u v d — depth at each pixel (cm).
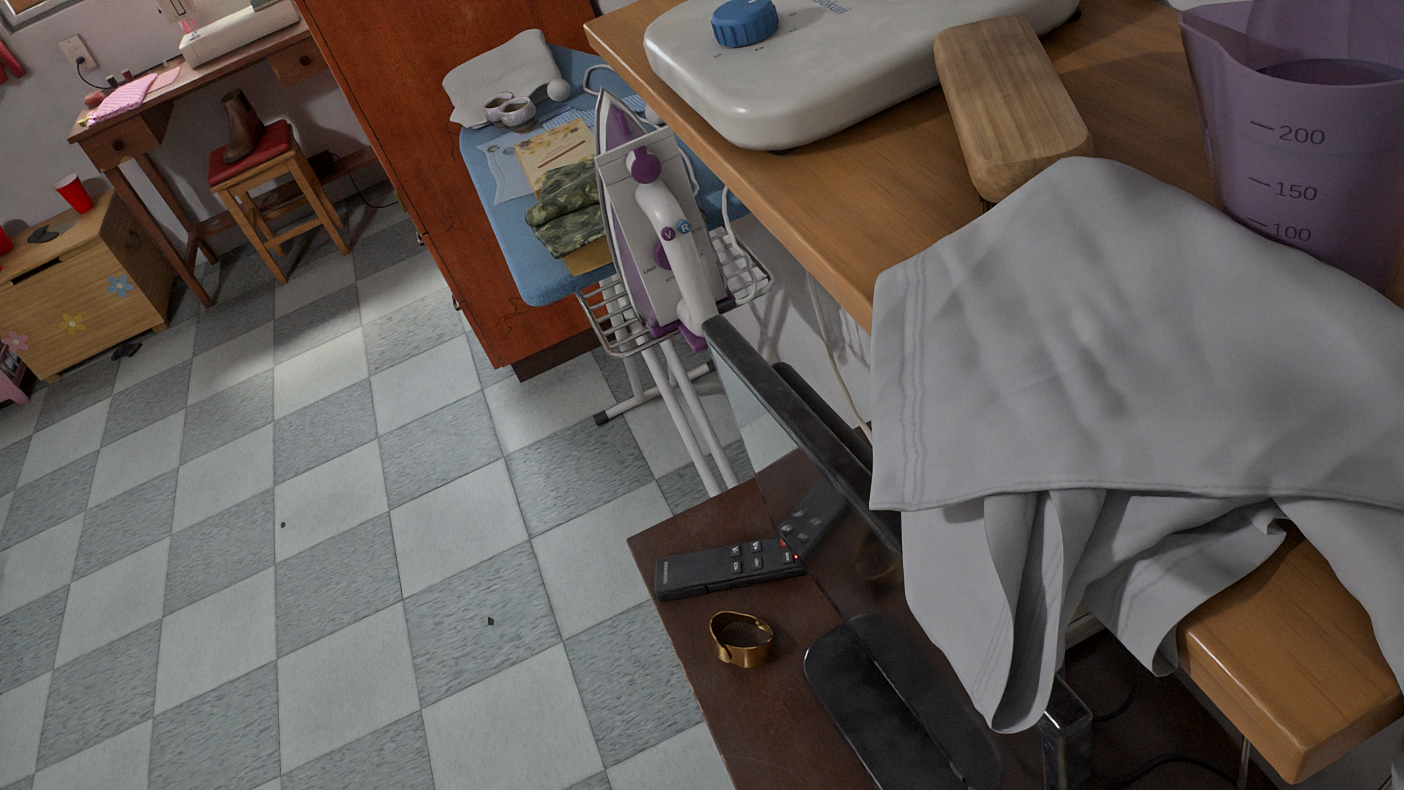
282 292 325.9
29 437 301.5
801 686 88.6
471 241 220.0
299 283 327.3
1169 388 26.7
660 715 165.9
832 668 87.5
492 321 233.6
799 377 75.8
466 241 219.5
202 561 230.0
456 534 213.3
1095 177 31.5
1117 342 29.0
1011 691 29.0
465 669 184.5
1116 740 76.9
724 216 116.5
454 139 205.3
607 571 193.7
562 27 200.3
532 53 172.4
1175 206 30.3
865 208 41.8
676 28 55.3
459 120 160.0
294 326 305.3
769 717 87.1
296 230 322.1
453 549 210.0
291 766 177.7
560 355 248.6
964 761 68.4
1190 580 24.2
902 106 47.8
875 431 32.9
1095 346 29.3
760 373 72.3
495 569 202.2
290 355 292.3
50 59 306.2
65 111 316.8
